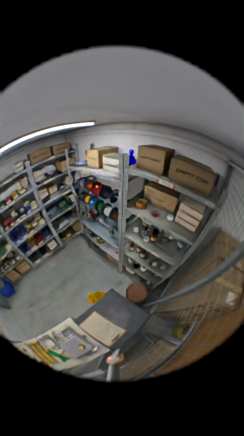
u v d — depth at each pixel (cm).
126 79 8.7
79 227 266.3
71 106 23.3
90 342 50.5
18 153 113.9
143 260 134.1
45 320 102.8
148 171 72.6
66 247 243.4
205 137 53.7
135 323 57.2
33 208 155.8
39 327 83.1
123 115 53.8
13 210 139.0
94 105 27.5
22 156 124.4
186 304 56.2
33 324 82.7
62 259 218.5
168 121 52.2
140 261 133.3
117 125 101.6
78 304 147.3
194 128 45.3
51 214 194.7
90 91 14.0
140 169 75.0
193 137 61.8
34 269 187.3
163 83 7.8
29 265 175.3
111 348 36.9
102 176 97.0
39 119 25.4
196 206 67.5
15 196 117.2
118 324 57.2
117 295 78.7
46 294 149.9
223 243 64.7
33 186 136.3
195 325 53.2
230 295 28.1
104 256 217.8
